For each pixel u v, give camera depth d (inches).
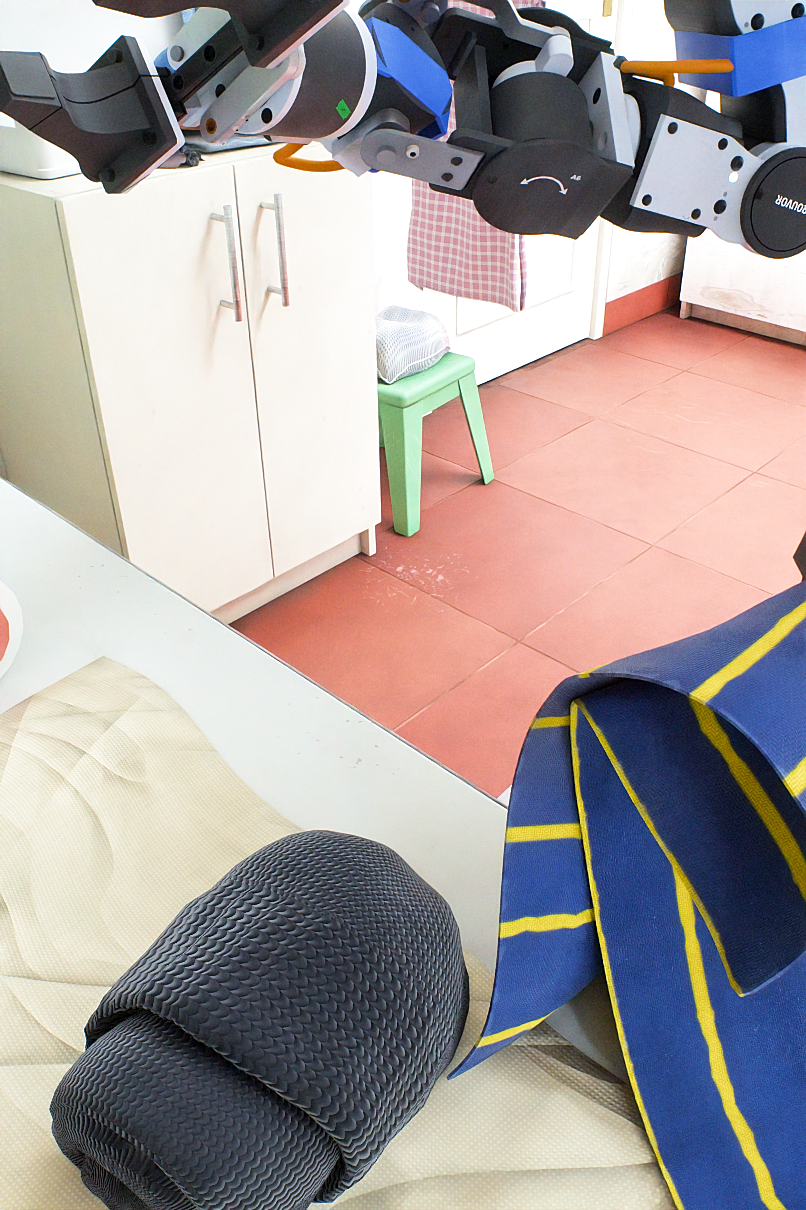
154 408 57.74
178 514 62.23
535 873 8.75
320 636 70.64
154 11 12.06
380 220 86.28
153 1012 7.70
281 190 58.15
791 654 6.98
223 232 56.38
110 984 10.29
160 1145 6.99
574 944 9.07
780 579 75.88
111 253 51.77
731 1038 9.03
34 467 65.29
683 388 107.08
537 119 17.86
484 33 18.78
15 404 63.17
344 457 71.47
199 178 53.82
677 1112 8.86
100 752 13.19
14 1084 9.36
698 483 88.95
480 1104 9.18
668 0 19.27
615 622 71.55
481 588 75.41
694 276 121.52
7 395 63.49
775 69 18.34
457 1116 9.09
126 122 14.77
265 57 13.43
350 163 18.21
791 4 17.90
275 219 57.00
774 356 114.92
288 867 8.91
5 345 60.46
